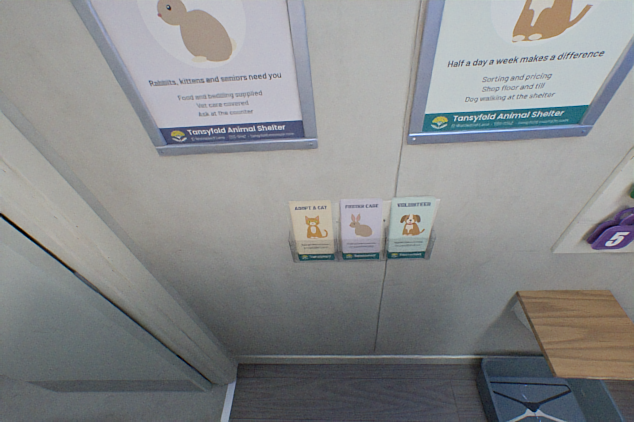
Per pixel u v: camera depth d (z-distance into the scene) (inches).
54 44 19.93
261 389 62.02
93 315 35.96
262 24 18.59
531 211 30.12
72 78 21.51
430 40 18.73
